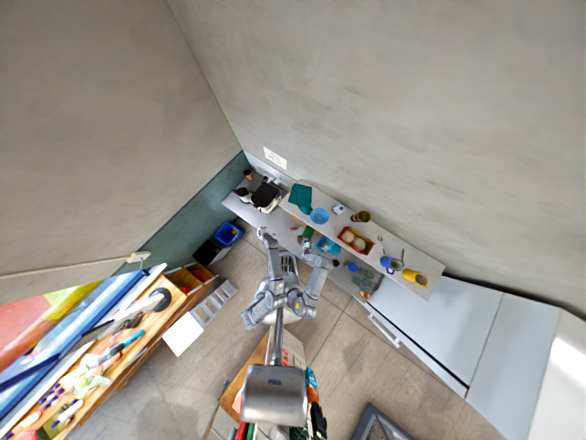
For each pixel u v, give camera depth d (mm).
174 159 837
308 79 413
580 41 178
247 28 392
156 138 694
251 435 936
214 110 840
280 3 309
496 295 707
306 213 1000
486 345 634
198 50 568
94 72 444
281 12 321
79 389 1259
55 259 682
